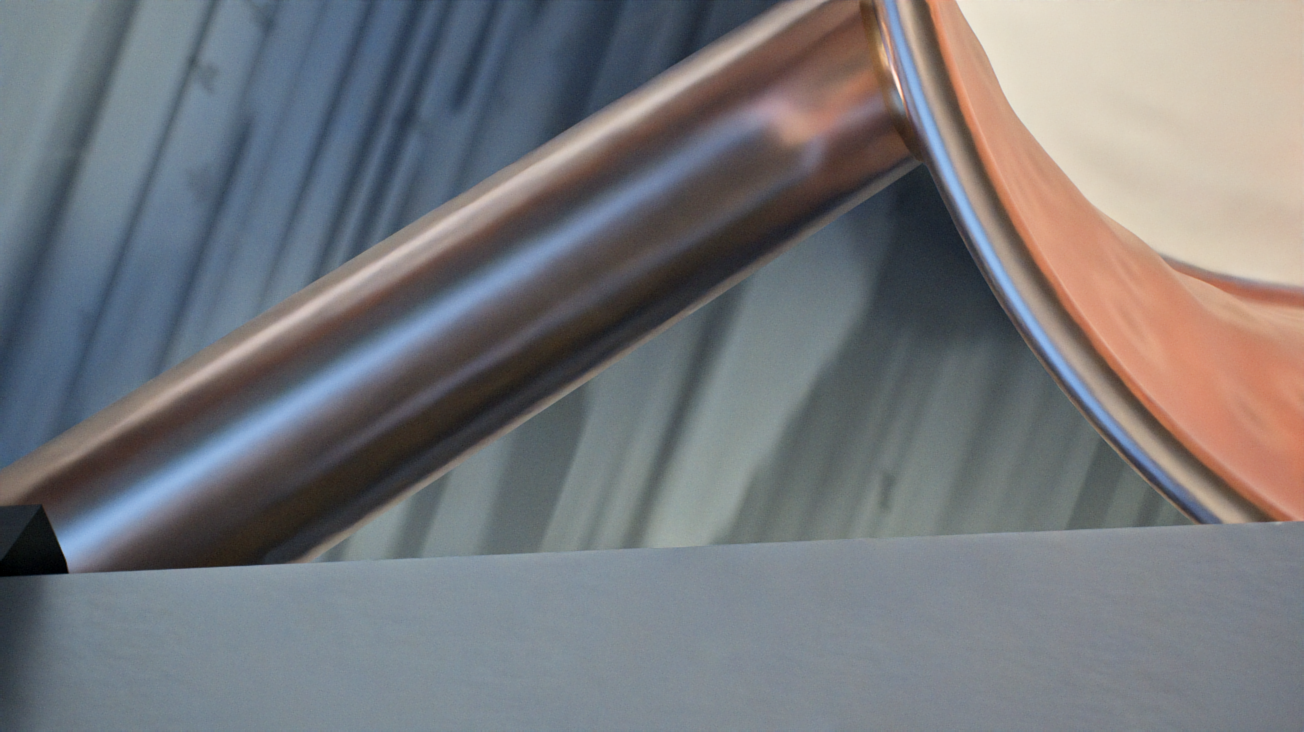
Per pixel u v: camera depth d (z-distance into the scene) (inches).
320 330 6.03
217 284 9.40
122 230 9.31
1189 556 2.13
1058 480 10.19
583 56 9.59
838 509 10.01
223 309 9.42
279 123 9.38
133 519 5.78
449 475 9.66
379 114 9.46
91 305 9.31
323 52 9.39
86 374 9.34
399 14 9.43
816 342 9.91
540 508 9.75
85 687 2.02
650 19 9.63
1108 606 2.06
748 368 9.87
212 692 2.01
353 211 9.48
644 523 9.85
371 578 2.15
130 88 9.26
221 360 5.99
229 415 5.90
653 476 9.83
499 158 9.57
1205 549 2.14
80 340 9.32
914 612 2.07
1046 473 10.17
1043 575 2.11
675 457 9.84
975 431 10.09
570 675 2.01
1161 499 10.29
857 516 10.03
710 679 1.99
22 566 2.28
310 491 5.94
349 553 9.62
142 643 2.07
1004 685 1.97
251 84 9.35
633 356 9.76
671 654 2.03
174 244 9.35
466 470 9.68
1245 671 1.98
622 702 1.97
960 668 1.99
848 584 2.11
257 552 5.91
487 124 9.55
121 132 9.27
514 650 2.04
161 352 9.39
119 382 9.37
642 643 2.04
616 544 9.83
